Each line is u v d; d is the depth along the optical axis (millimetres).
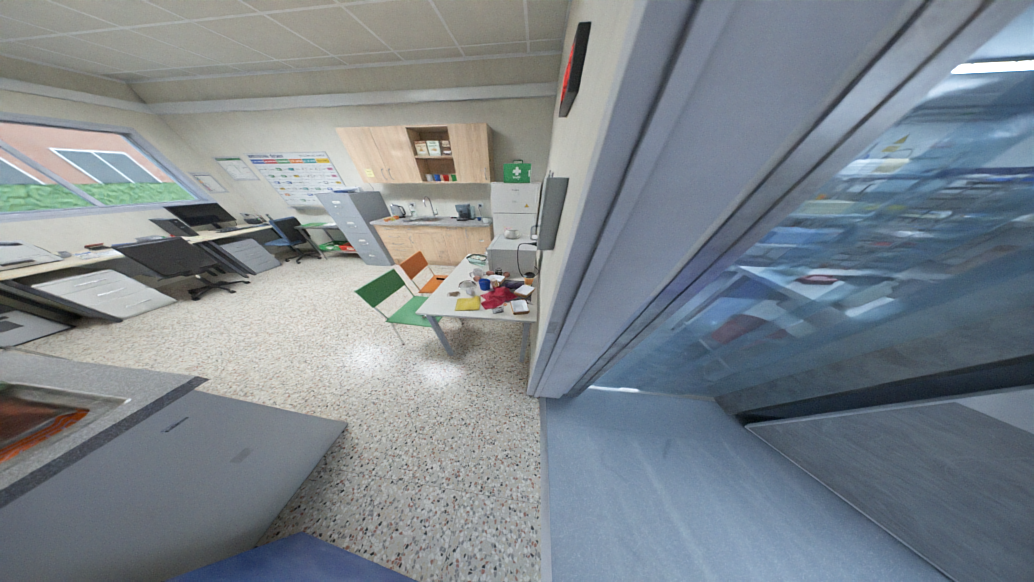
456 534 788
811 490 894
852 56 186
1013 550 583
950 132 2849
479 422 1147
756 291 1414
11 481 380
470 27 1394
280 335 1786
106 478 467
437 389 1326
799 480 924
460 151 2059
